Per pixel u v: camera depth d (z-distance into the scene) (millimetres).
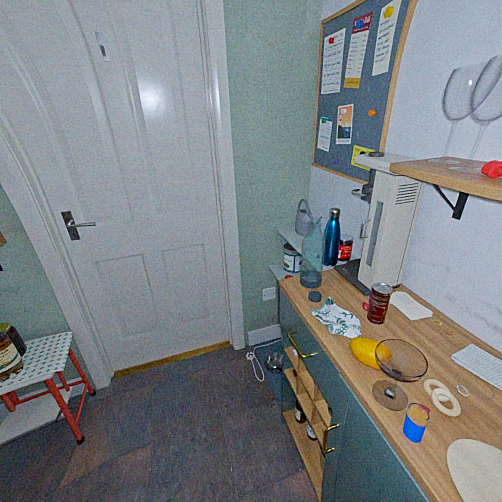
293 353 1167
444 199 759
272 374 1751
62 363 1280
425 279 945
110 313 1617
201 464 1335
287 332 1098
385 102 968
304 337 942
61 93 1143
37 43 1081
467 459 552
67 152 1231
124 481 1307
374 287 834
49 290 1373
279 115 1363
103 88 1171
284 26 1212
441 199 842
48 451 1449
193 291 1735
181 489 1264
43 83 1120
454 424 606
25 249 1264
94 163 1277
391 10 900
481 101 715
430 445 571
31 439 1507
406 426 572
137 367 1826
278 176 1496
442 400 641
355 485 784
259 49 1218
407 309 912
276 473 1295
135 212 1421
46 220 1248
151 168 1364
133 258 1532
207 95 1271
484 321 788
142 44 1155
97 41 1111
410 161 753
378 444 629
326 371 827
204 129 1358
